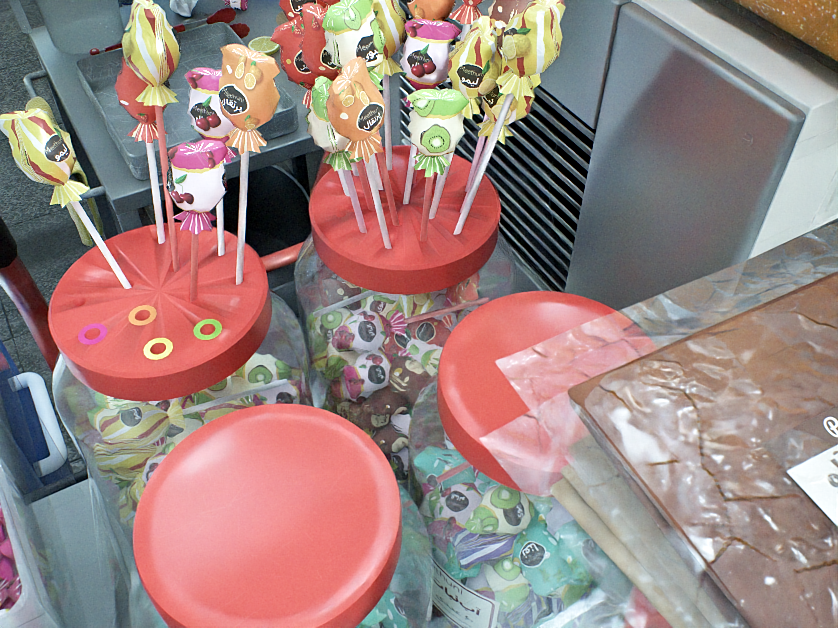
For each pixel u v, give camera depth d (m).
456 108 0.394
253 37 1.459
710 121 0.453
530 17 0.362
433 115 0.396
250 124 0.377
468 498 0.471
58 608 0.594
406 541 0.631
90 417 0.529
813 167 0.449
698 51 0.447
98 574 0.612
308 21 0.404
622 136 0.524
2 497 0.453
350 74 0.370
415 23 0.439
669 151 0.491
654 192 0.517
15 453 0.860
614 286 0.595
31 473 0.896
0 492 0.450
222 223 0.466
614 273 0.589
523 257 0.719
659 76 0.475
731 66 0.436
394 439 0.600
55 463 0.938
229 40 1.418
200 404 0.514
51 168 0.395
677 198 0.500
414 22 0.440
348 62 0.372
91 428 0.909
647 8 0.480
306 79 0.453
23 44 2.783
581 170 0.751
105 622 0.587
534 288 0.702
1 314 1.948
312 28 0.402
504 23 0.430
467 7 0.440
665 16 0.470
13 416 0.937
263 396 0.538
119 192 1.165
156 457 0.506
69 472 1.259
